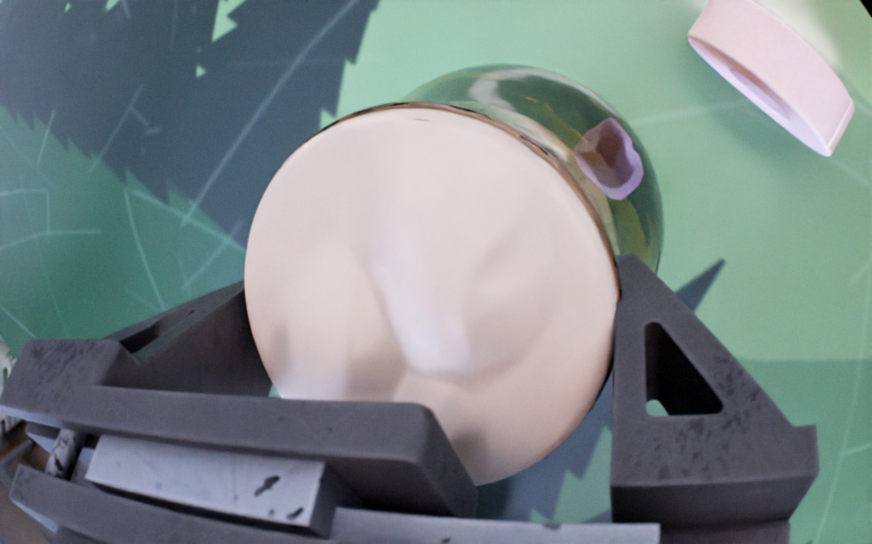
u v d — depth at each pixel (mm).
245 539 63
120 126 332
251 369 129
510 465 114
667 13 221
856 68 191
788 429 75
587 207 98
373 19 264
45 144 362
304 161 107
